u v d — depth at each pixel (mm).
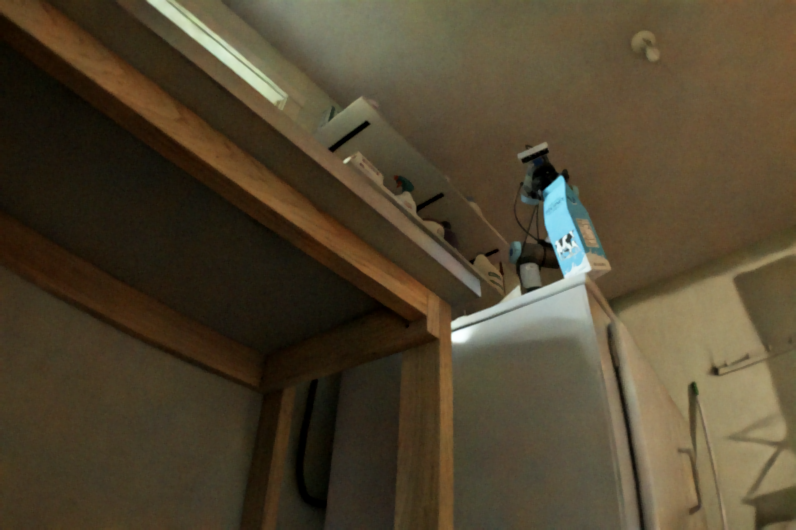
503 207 2356
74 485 634
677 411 1391
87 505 636
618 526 521
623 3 1416
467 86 1788
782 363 1983
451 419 694
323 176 592
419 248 704
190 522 778
